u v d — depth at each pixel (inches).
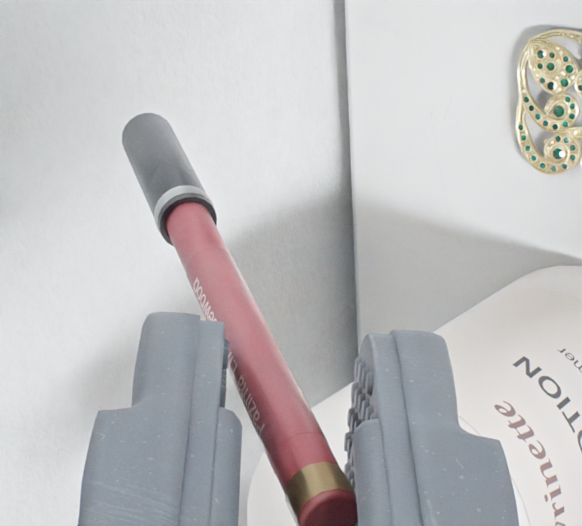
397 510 5.27
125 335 15.02
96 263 14.48
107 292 14.68
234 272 7.57
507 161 16.08
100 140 14.29
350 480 6.66
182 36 15.20
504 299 14.69
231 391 16.85
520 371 12.94
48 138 13.64
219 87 15.88
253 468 17.47
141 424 5.58
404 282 17.52
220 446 5.56
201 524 5.09
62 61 13.67
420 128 16.74
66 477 14.50
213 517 5.15
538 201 15.96
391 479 5.45
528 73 15.60
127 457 5.38
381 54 16.81
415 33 16.42
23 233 13.52
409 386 6.05
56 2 13.50
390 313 17.79
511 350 13.25
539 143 15.75
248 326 7.04
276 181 17.10
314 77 17.52
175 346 6.16
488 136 16.16
